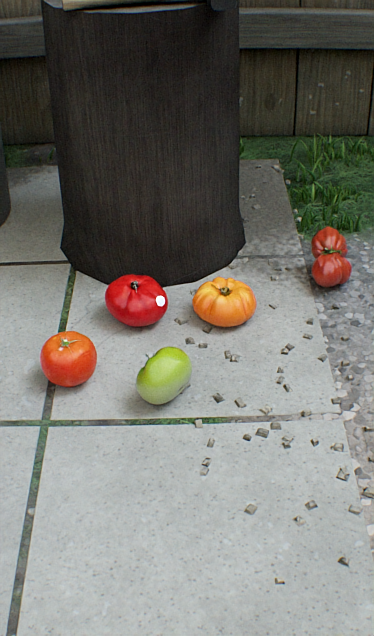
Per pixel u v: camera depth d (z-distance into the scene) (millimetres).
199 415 1091
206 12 1095
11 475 1002
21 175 1721
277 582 857
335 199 1554
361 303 1298
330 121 1836
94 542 914
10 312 1298
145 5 1086
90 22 1074
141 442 1050
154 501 965
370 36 1648
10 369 1178
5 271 1401
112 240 1312
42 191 1653
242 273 1378
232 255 1407
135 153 1197
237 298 1223
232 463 1015
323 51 1720
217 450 1035
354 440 1043
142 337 1236
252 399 1115
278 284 1348
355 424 1068
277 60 1735
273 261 1407
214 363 1181
